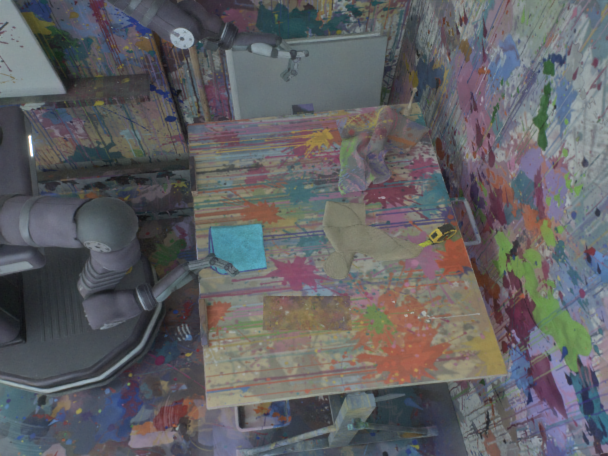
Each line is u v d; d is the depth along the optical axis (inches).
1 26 65.98
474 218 63.27
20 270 51.39
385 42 79.00
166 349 85.28
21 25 66.07
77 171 100.36
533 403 55.57
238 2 72.24
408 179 62.11
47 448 79.12
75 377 73.91
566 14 42.30
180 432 79.83
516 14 49.27
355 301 55.41
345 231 58.61
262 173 62.53
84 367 74.14
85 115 85.44
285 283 56.32
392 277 56.61
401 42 81.67
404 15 77.35
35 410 81.43
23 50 69.47
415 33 75.81
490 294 61.75
